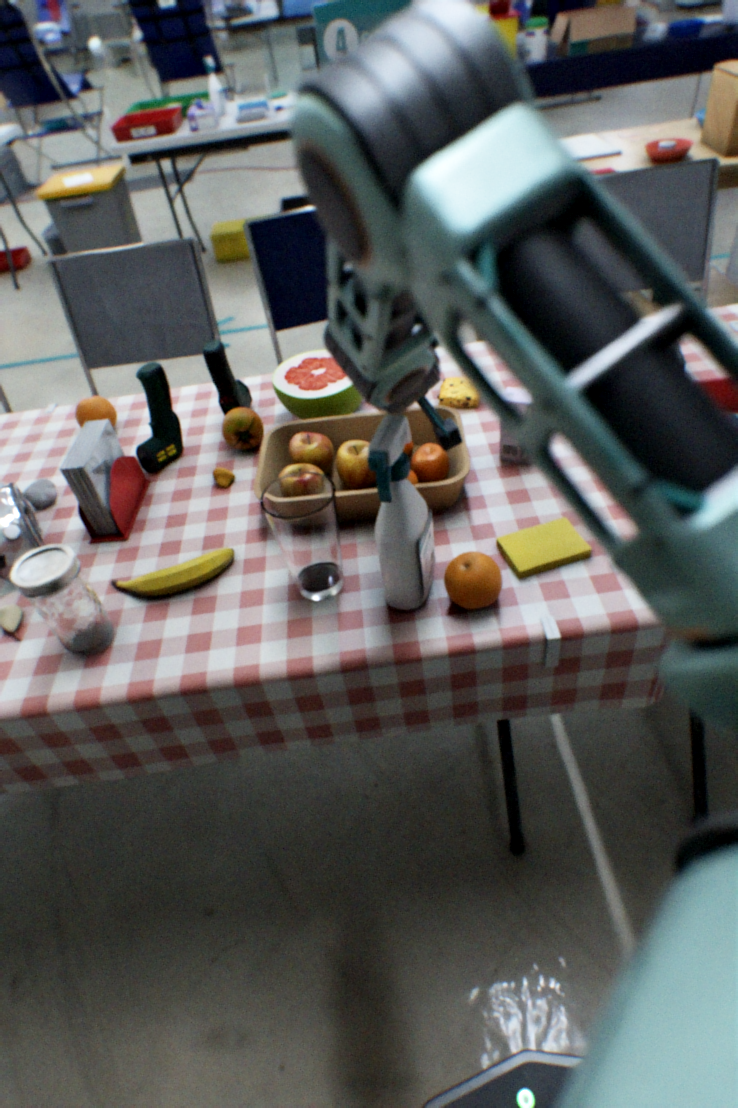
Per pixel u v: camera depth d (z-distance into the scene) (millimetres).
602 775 1423
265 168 5570
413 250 287
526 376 270
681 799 1367
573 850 1319
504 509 940
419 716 855
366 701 824
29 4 15364
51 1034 1195
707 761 1419
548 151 274
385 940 1242
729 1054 162
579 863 1300
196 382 2945
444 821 1391
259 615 847
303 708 822
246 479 1066
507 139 275
